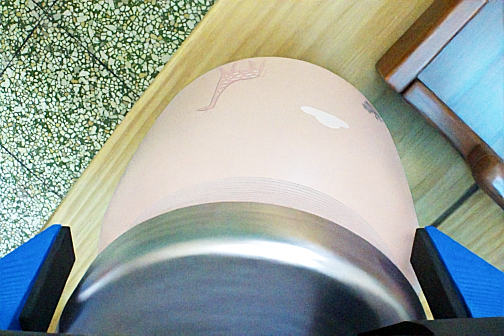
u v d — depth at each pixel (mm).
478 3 160
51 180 1163
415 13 186
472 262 105
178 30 1016
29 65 1069
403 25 188
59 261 109
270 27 193
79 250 237
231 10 192
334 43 193
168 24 1014
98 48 1043
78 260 239
